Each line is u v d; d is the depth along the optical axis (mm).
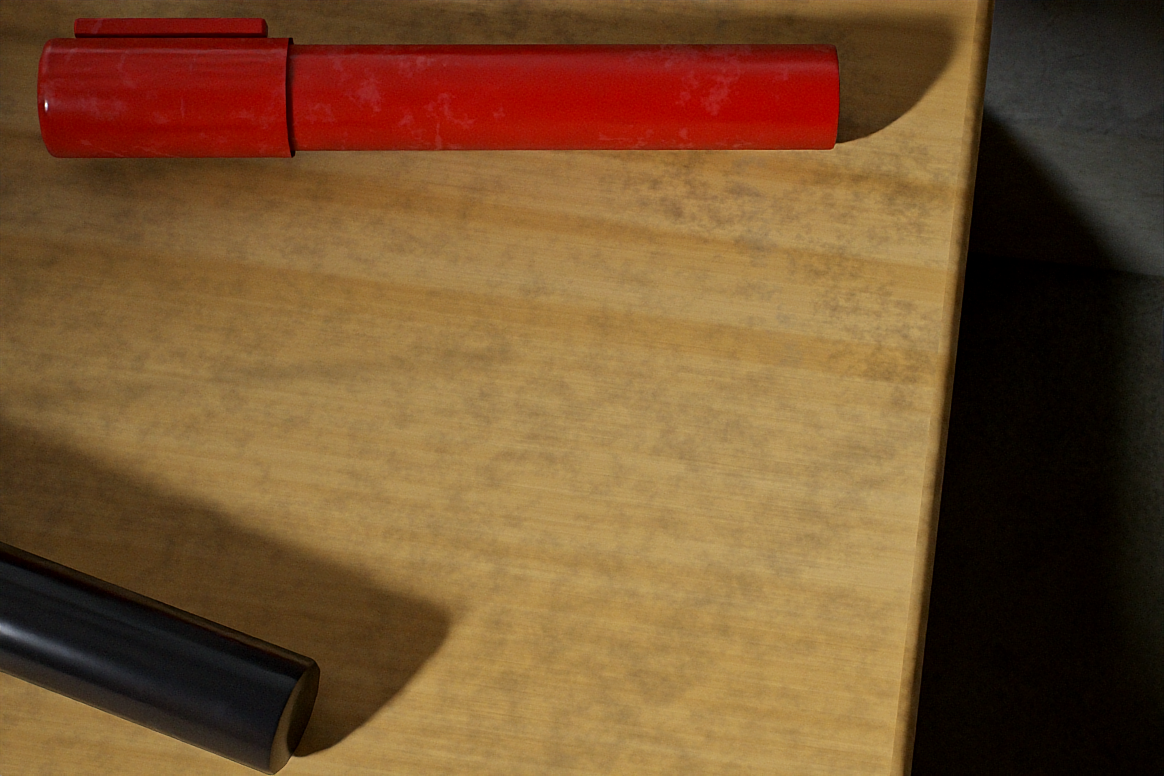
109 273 380
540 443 364
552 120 375
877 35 399
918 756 1244
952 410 1339
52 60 373
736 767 339
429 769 340
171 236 383
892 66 396
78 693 335
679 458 363
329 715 344
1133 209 1324
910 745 342
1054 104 1251
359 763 341
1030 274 1379
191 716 330
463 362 371
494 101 374
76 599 335
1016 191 1327
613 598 352
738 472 361
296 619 352
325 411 368
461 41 400
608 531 357
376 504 360
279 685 329
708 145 380
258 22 381
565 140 378
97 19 381
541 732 343
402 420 367
